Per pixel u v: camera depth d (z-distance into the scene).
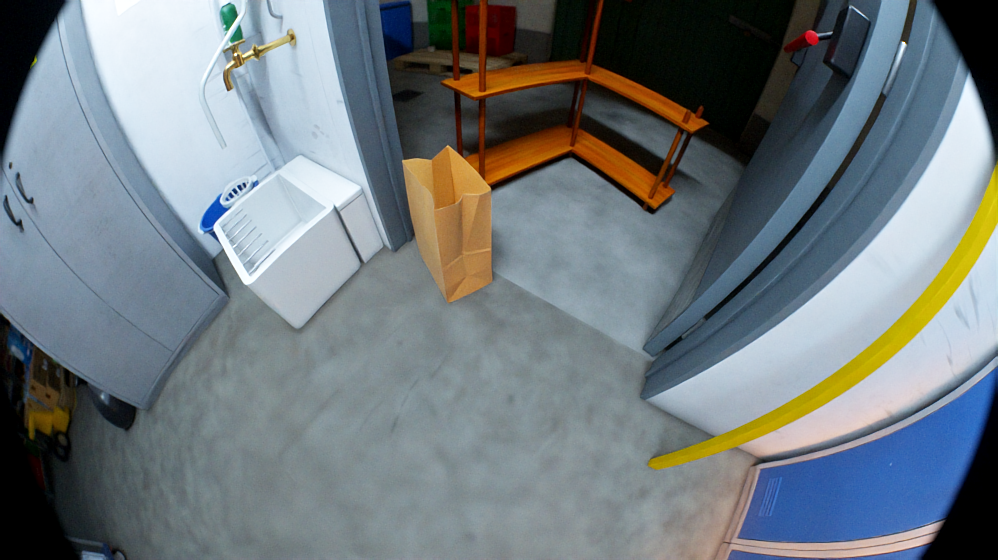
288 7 0.438
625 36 1.989
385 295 1.025
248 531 0.455
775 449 0.569
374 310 0.987
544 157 1.431
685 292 0.871
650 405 0.820
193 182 0.826
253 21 0.536
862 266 0.195
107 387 0.345
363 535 0.553
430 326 0.965
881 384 0.207
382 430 0.754
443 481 0.682
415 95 2.119
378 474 0.674
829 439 0.379
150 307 0.570
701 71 1.804
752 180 0.769
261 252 1.047
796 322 0.331
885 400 0.200
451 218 0.723
